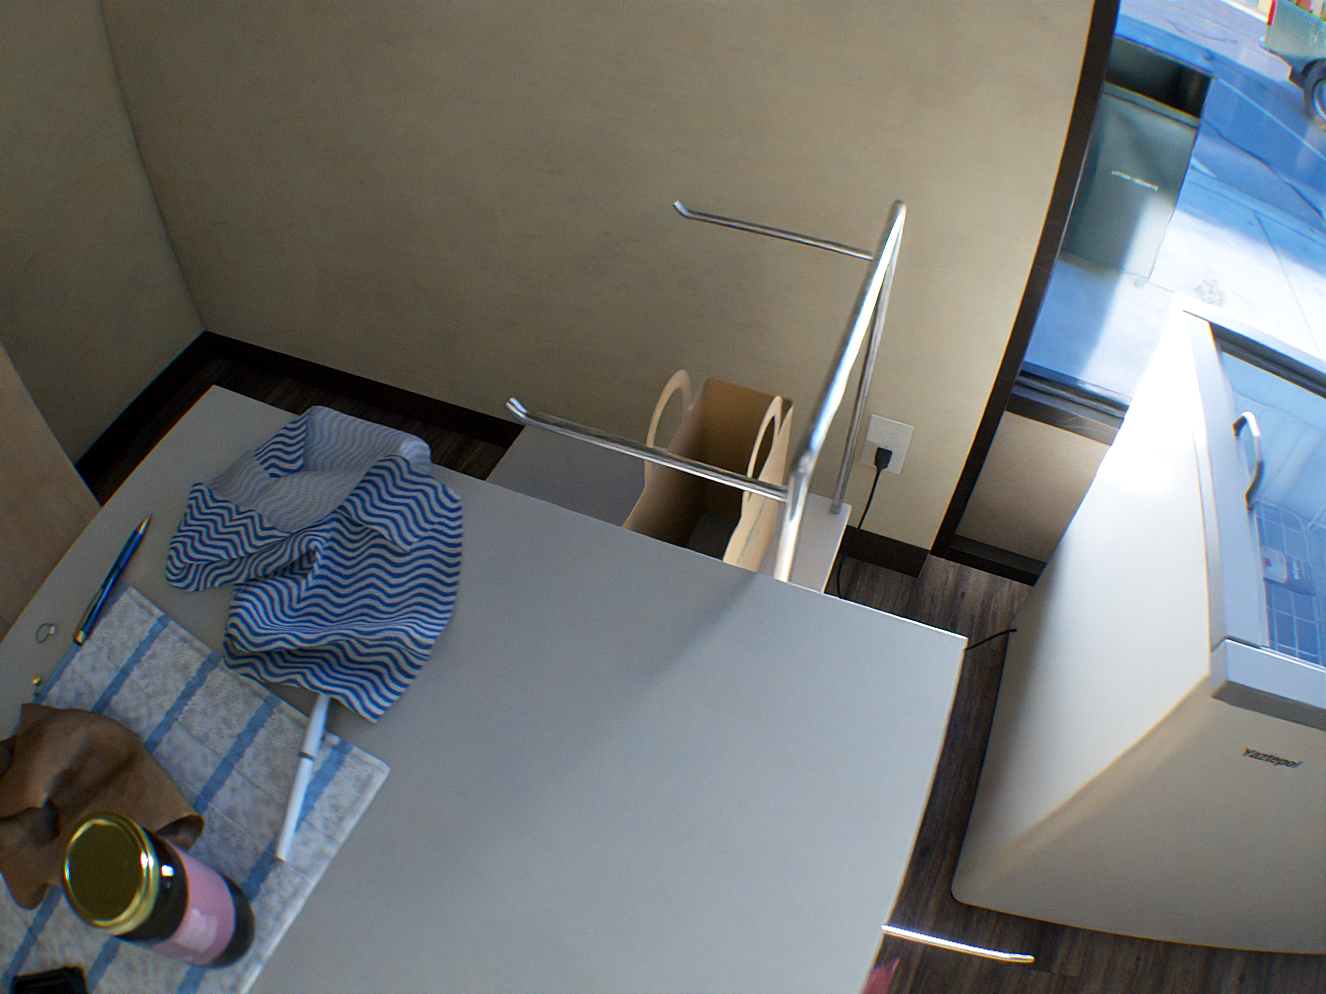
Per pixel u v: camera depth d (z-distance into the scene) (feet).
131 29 4.273
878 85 3.063
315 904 1.217
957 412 4.192
